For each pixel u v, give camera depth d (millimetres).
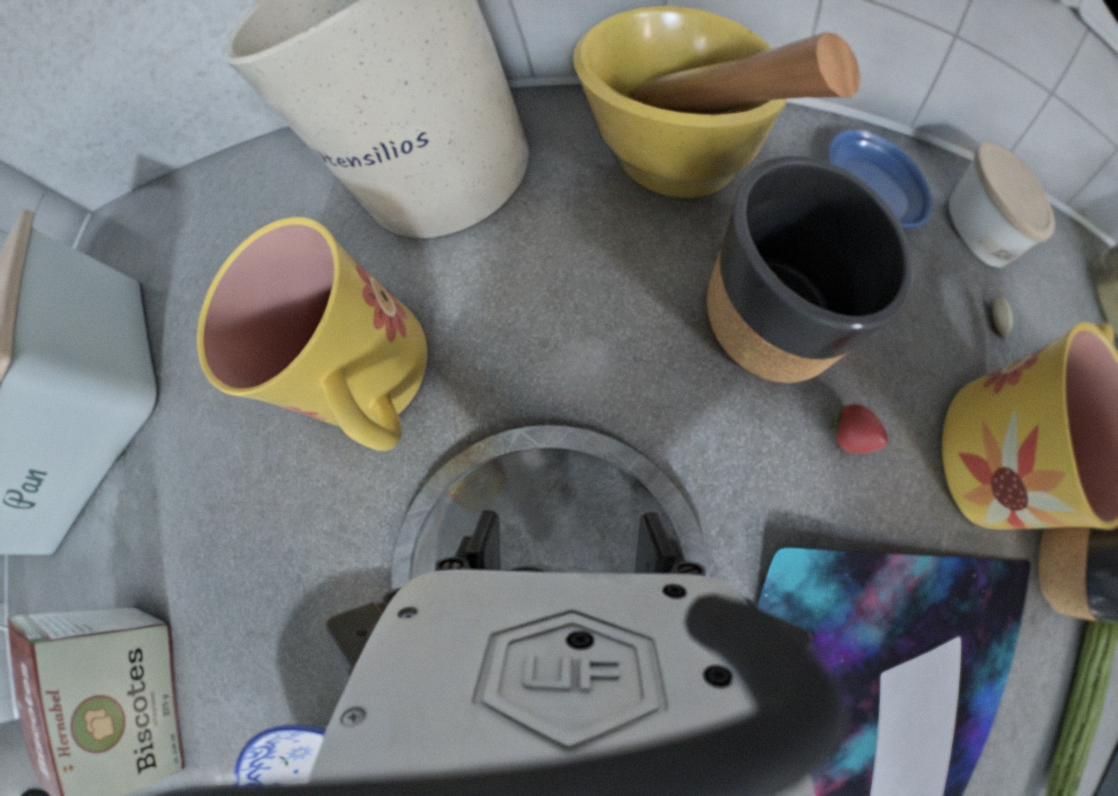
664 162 186
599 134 248
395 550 239
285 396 186
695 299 214
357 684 84
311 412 216
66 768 179
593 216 241
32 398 242
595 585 111
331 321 168
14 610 458
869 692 145
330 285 243
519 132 235
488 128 204
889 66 131
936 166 158
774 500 185
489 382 246
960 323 151
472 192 238
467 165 218
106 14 185
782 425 189
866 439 154
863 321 111
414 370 242
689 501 200
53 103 278
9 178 381
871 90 157
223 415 314
